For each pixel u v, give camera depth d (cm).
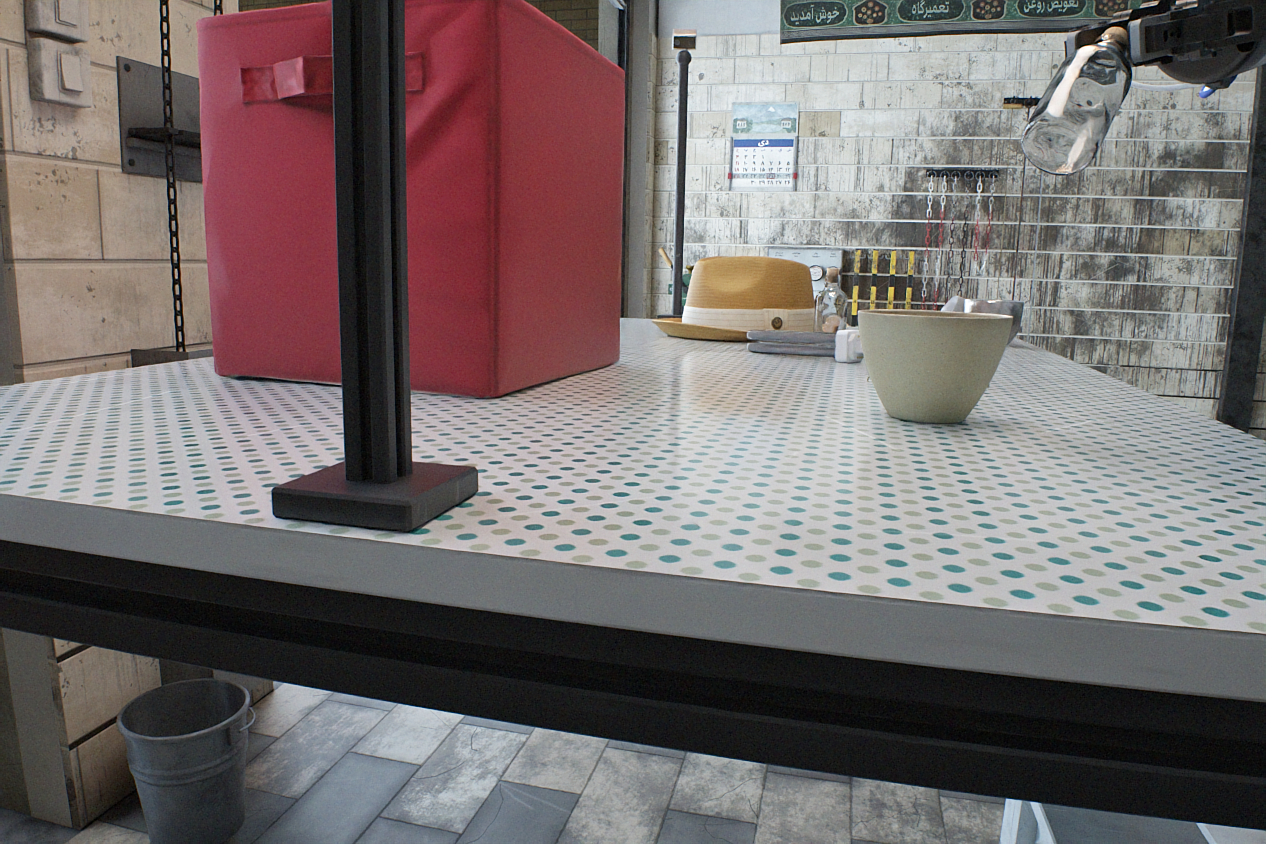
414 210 60.8
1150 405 65.8
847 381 76.1
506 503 34.8
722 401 62.9
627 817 133.3
